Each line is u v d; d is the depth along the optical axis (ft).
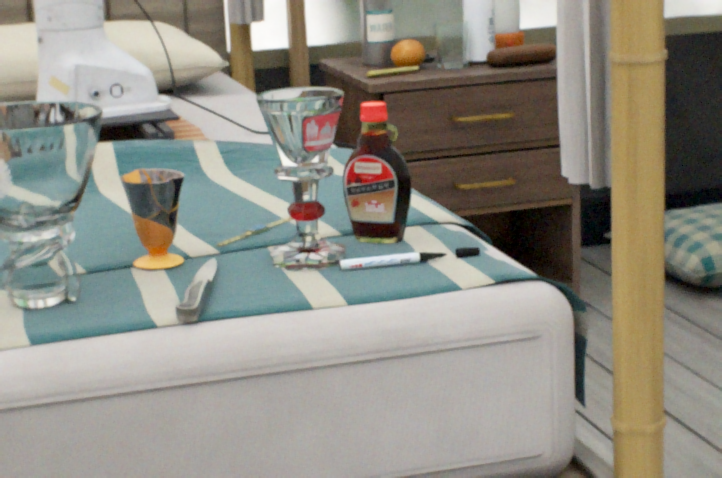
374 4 10.614
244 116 8.910
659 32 4.812
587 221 12.737
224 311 5.038
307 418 4.971
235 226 6.181
